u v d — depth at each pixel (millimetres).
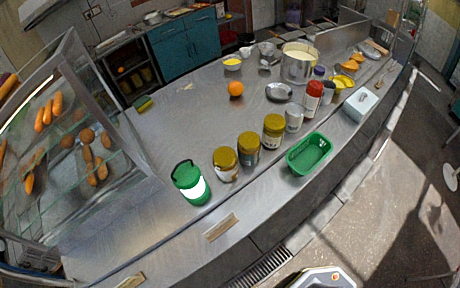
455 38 1122
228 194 617
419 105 1723
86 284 469
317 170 649
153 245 548
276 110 779
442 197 1031
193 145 735
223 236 574
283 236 1264
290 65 788
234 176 612
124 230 581
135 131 783
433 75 2123
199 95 890
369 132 1617
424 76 2095
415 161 1336
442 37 1536
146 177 568
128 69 1844
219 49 2333
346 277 817
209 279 1163
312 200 1372
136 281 501
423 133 1482
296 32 1202
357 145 1562
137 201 613
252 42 2309
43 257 965
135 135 698
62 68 224
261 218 590
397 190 1245
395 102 1816
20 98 190
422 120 1583
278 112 772
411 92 1874
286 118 665
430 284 636
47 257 1014
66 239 486
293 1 2640
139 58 1925
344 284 796
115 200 538
